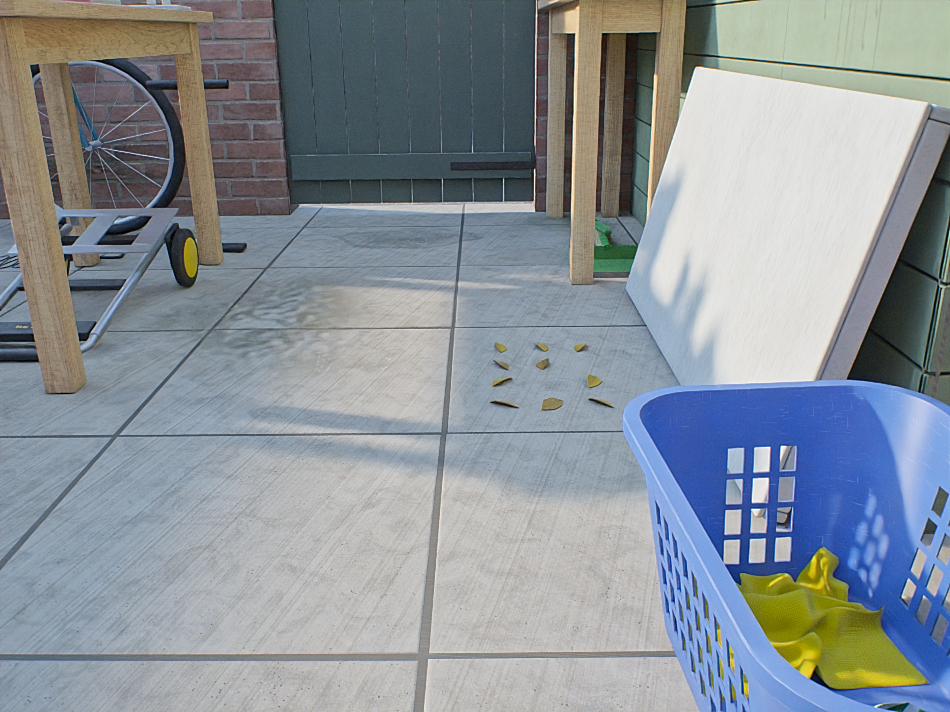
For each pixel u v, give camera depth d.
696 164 1.996
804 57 1.587
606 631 1.058
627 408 1.018
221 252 2.806
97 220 2.420
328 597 1.129
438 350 2.005
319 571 1.184
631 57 3.311
